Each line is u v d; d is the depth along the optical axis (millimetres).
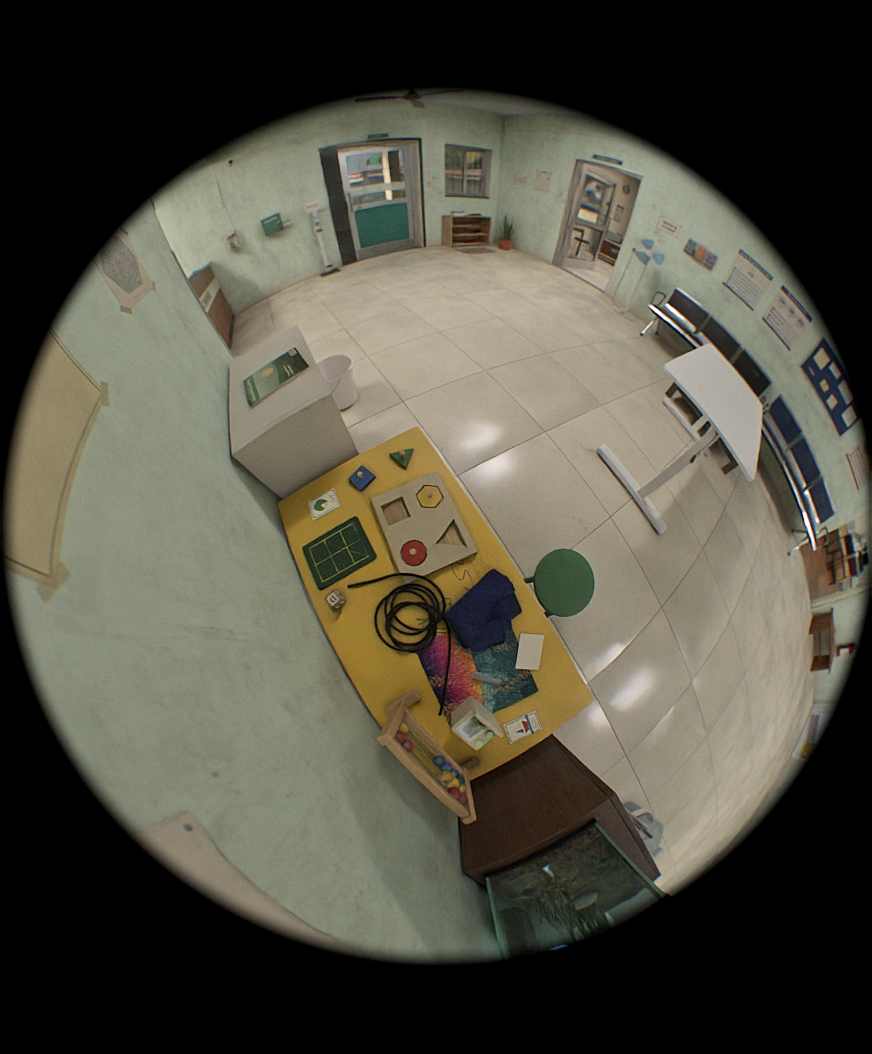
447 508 687
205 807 74
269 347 678
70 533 73
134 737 62
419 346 1679
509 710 539
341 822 203
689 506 1261
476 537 680
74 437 76
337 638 602
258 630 374
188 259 1027
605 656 1021
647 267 1328
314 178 979
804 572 972
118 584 131
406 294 2028
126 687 87
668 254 1062
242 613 355
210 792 95
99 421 120
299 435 624
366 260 2619
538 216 1967
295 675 400
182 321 353
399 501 708
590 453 1369
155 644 153
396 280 2195
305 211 1413
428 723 533
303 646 495
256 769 174
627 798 694
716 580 1094
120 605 124
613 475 1324
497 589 617
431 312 1867
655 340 1955
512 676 567
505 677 567
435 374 1567
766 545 1137
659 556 1166
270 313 2149
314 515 703
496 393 1507
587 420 1450
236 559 414
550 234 2136
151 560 198
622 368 1671
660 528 1165
